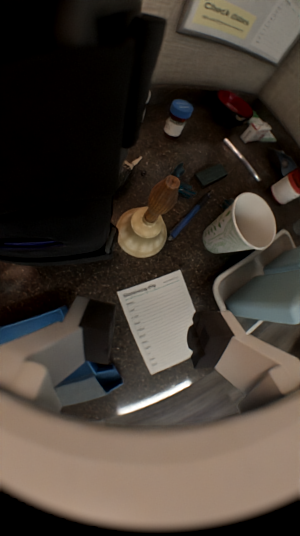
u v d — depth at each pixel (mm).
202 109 449
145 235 231
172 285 269
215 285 257
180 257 289
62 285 230
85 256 174
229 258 309
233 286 290
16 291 206
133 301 247
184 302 263
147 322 240
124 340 224
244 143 440
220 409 850
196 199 334
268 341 1147
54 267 236
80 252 158
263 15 182
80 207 69
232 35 246
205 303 271
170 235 292
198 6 170
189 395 879
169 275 273
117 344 219
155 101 395
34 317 179
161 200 154
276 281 221
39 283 221
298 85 348
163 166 342
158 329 240
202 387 919
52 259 160
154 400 192
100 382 184
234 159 403
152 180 325
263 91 473
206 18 200
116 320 233
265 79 426
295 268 236
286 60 331
